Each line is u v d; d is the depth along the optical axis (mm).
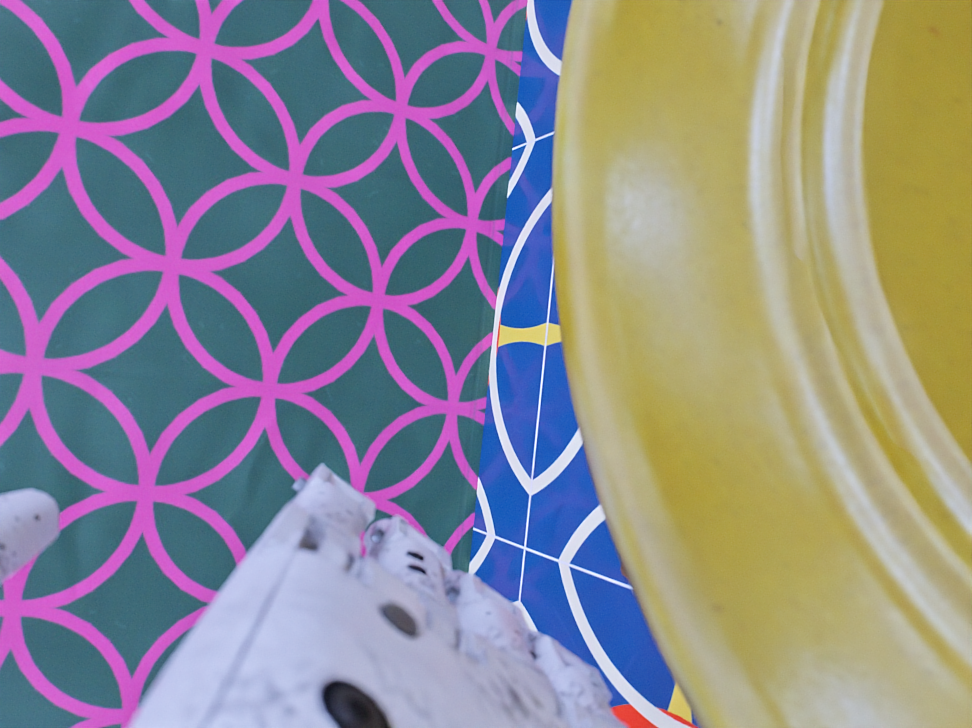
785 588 131
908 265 162
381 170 381
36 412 293
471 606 143
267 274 349
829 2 167
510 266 415
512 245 416
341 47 367
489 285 420
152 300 320
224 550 339
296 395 358
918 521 135
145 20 313
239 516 343
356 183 374
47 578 296
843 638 125
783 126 171
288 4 350
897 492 139
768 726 110
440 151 401
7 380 287
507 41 424
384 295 384
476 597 144
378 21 378
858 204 164
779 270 167
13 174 286
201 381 332
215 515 337
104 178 307
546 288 384
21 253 289
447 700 78
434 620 106
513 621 142
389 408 387
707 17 172
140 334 317
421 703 74
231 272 339
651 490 140
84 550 304
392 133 384
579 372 153
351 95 371
